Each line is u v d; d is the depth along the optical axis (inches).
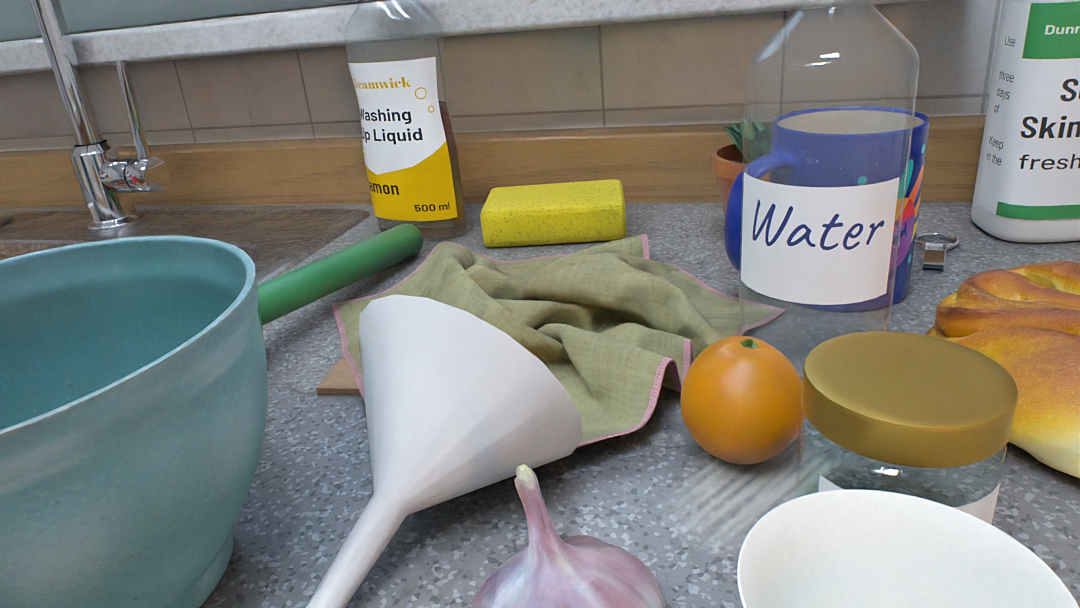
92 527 7.27
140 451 7.44
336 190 28.51
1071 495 10.33
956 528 7.42
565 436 10.62
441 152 22.20
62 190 32.67
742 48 23.48
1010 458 11.20
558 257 20.91
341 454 13.02
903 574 7.78
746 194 12.36
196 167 29.99
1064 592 6.41
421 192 22.66
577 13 21.19
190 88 30.09
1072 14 16.39
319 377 15.74
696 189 24.45
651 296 15.04
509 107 26.53
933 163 22.02
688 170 24.26
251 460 9.44
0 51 27.81
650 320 15.34
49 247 27.70
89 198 27.61
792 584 7.79
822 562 7.91
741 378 10.70
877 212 11.32
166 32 25.36
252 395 9.11
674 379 13.17
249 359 9.05
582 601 7.40
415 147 22.10
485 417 9.86
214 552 9.59
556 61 25.36
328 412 14.38
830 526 7.86
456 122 27.35
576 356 13.69
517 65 25.80
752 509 10.73
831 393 8.64
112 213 27.92
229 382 8.52
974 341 12.38
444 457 9.90
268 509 11.78
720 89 24.19
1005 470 10.96
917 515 7.65
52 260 11.50
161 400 7.49
